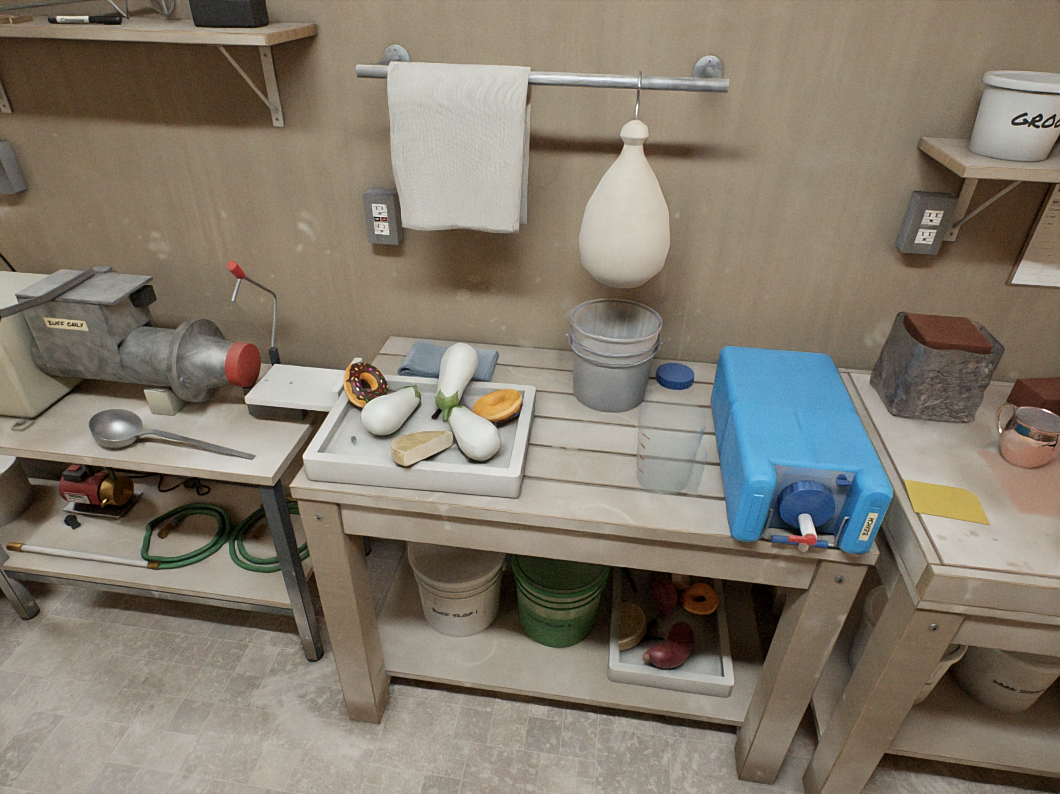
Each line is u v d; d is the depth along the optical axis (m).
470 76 1.160
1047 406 1.360
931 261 1.406
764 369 1.297
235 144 1.486
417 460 1.185
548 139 1.383
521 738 1.618
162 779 1.525
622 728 1.644
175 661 1.778
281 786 1.516
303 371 1.581
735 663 1.689
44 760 1.556
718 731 1.641
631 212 1.206
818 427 1.139
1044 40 1.169
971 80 1.217
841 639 1.683
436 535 1.246
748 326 1.549
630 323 1.477
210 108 1.449
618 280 1.279
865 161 1.318
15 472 1.998
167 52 1.397
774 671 1.340
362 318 1.690
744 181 1.372
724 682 1.583
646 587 1.853
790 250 1.437
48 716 1.645
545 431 1.366
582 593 1.578
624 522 1.150
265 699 1.692
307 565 1.783
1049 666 1.408
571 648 1.717
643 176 1.200
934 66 1.214
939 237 1.334
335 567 1.330
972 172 1.102
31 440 1.498
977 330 1.338
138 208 1.609
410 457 1.166
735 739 1.625
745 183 1.374
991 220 1.345
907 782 1.546
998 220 1.343
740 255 1.459
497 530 1.215
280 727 1.631
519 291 1.584
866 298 1.471
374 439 1.289
